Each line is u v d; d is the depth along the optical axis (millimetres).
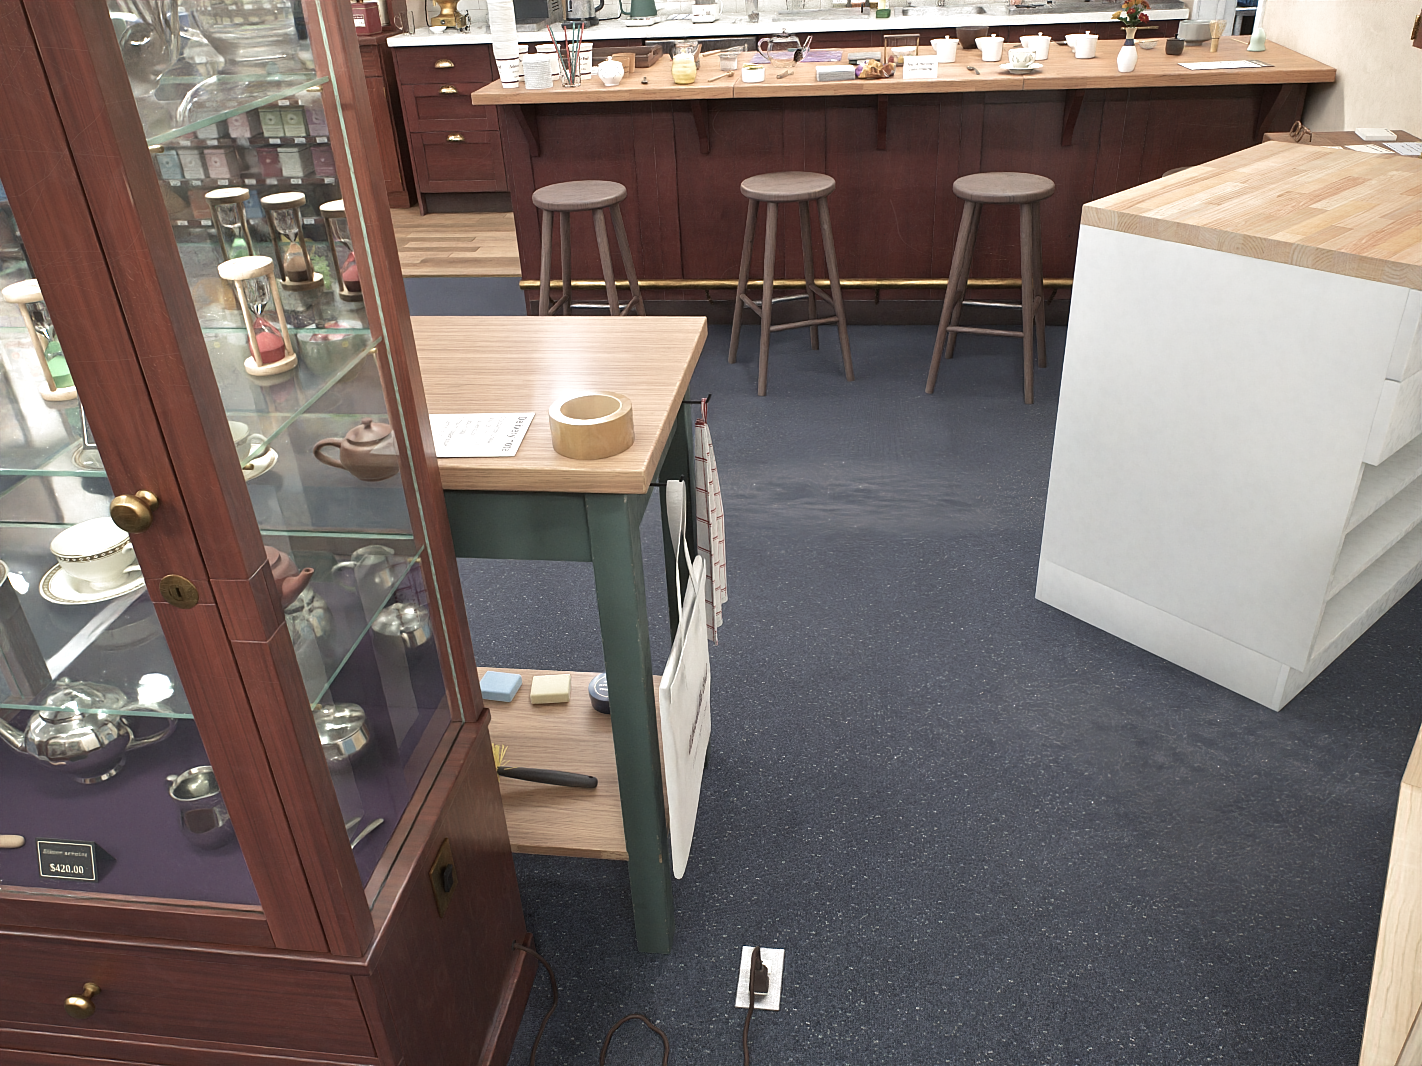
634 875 1727
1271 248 1935
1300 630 2152
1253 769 2117
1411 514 2335
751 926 1854
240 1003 1252
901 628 2568
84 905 1200
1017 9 5221
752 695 2381
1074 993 1715
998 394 3688
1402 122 3066
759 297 4326
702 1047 1665
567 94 3816
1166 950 1775
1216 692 2318
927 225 4107
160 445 882
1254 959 1753
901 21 5300
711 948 1819
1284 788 2071
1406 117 3043
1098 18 5181
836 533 2954
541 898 1927
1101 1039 1646
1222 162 2429
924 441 3408
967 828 2021
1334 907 1832
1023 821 2030
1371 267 1823
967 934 1820
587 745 1920
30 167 778
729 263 4282
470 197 6124
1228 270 2007
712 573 1818
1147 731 2224
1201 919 1823
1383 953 1653
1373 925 1797
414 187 6375
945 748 2209
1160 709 2280
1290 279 1929
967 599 2657
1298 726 2216
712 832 2042
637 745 1590
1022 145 3923
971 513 3013
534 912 1901
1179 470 2229
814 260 4223
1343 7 3480
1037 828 2013
